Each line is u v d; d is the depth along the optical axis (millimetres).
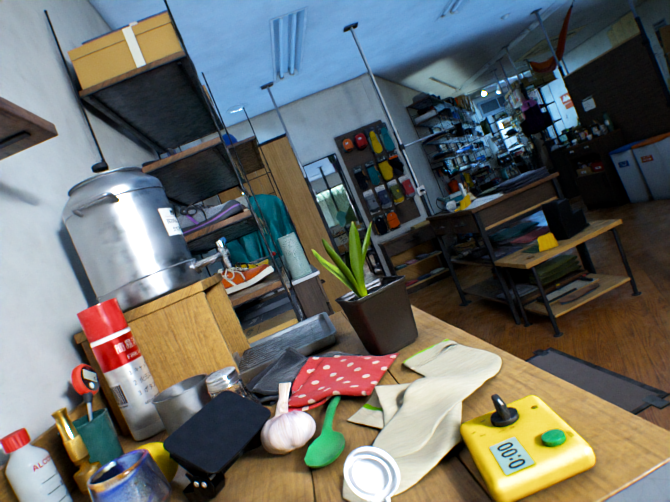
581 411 332
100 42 1347
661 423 1458
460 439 353
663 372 1727
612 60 4623
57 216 945
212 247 2206
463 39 5464
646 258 3030
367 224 5274
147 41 1367
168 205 897
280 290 2332
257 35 3224
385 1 3525
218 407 485
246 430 461
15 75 995
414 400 446
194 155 1407
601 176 4929
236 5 2715
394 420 433
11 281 694
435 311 4004
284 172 4323
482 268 4852
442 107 7414
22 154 893
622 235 3809
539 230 3147
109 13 2260
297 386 624
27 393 621
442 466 341
